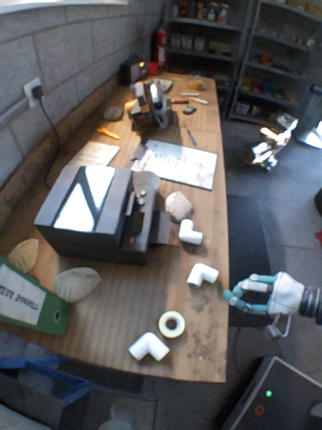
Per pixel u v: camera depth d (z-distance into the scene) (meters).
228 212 1.782
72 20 0.603
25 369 0.650
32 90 0.530
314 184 2.167
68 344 0.369
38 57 0.521
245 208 1.827
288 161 2.396
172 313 0.417
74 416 0.793
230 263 1.479
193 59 2.570
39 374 0.754
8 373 0.540
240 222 1.723
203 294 0.466
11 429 0.216
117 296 0.449
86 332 0.391
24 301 0.249
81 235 0.388
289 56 2.240
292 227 1.737
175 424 0.822
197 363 0.369
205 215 0.614
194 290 0.471
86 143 0.803
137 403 0.544
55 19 0.515
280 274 0.353
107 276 0.476
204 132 0.916
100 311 0.423
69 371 0.954
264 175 2.161
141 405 0.541
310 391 0.740
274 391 0.762
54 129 0.694
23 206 0.582
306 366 1.016
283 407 0.704
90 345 0.375
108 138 0.832
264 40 2.159
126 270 0.490
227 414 0.790
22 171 0.577
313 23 1.779
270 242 1.621
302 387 0.760
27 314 0.254
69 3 0.509
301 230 1.723
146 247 0.433
